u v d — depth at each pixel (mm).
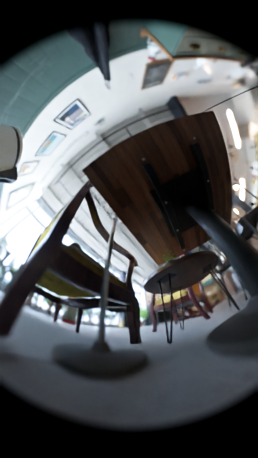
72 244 426
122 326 2368
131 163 437
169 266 457
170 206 532
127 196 537
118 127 1718
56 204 2783
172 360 83
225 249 254
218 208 595
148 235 701
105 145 1868
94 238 3681
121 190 516
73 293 609
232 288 1919
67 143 1282
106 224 3359
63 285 531
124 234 3593
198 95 852
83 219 3195
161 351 148
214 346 65
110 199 541
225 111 997
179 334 323
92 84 327
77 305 637
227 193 521
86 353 93
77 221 3218
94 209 625
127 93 671
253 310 74
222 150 352
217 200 557
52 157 1323
